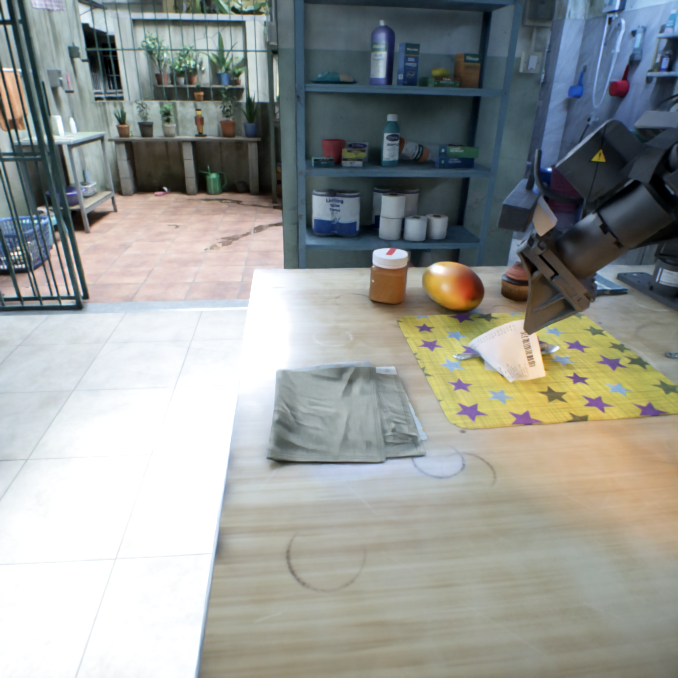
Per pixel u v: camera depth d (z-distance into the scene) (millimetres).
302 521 401
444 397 567
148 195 5224
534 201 501
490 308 806
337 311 781
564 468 463
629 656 304
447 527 398
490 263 2610
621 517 409
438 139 2277
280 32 2003
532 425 524
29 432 1631
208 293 2769
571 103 5080
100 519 1310
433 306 808
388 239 2187
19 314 2464
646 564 367
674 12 3552
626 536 391
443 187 2388
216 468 1502
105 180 5352
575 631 320
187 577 1161
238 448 481
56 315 2467
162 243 3629
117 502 1367
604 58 4504
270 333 707
